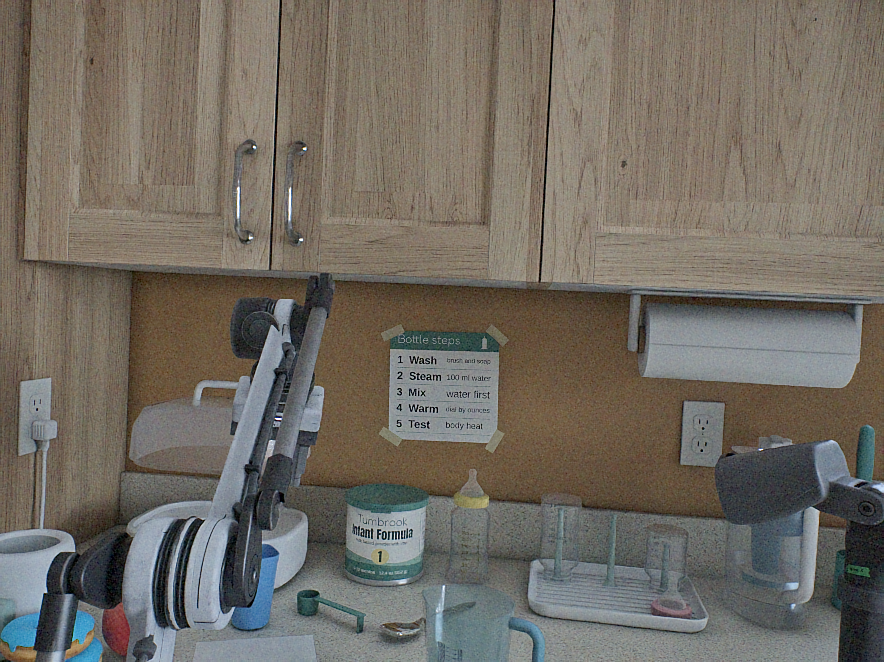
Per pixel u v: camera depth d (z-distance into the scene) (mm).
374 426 1349
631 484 1295
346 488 1353
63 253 1069
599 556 1285
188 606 435
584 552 1288
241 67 1029
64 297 1197
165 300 1391
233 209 991
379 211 1017
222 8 1037
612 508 1300
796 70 940
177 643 931
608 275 975
